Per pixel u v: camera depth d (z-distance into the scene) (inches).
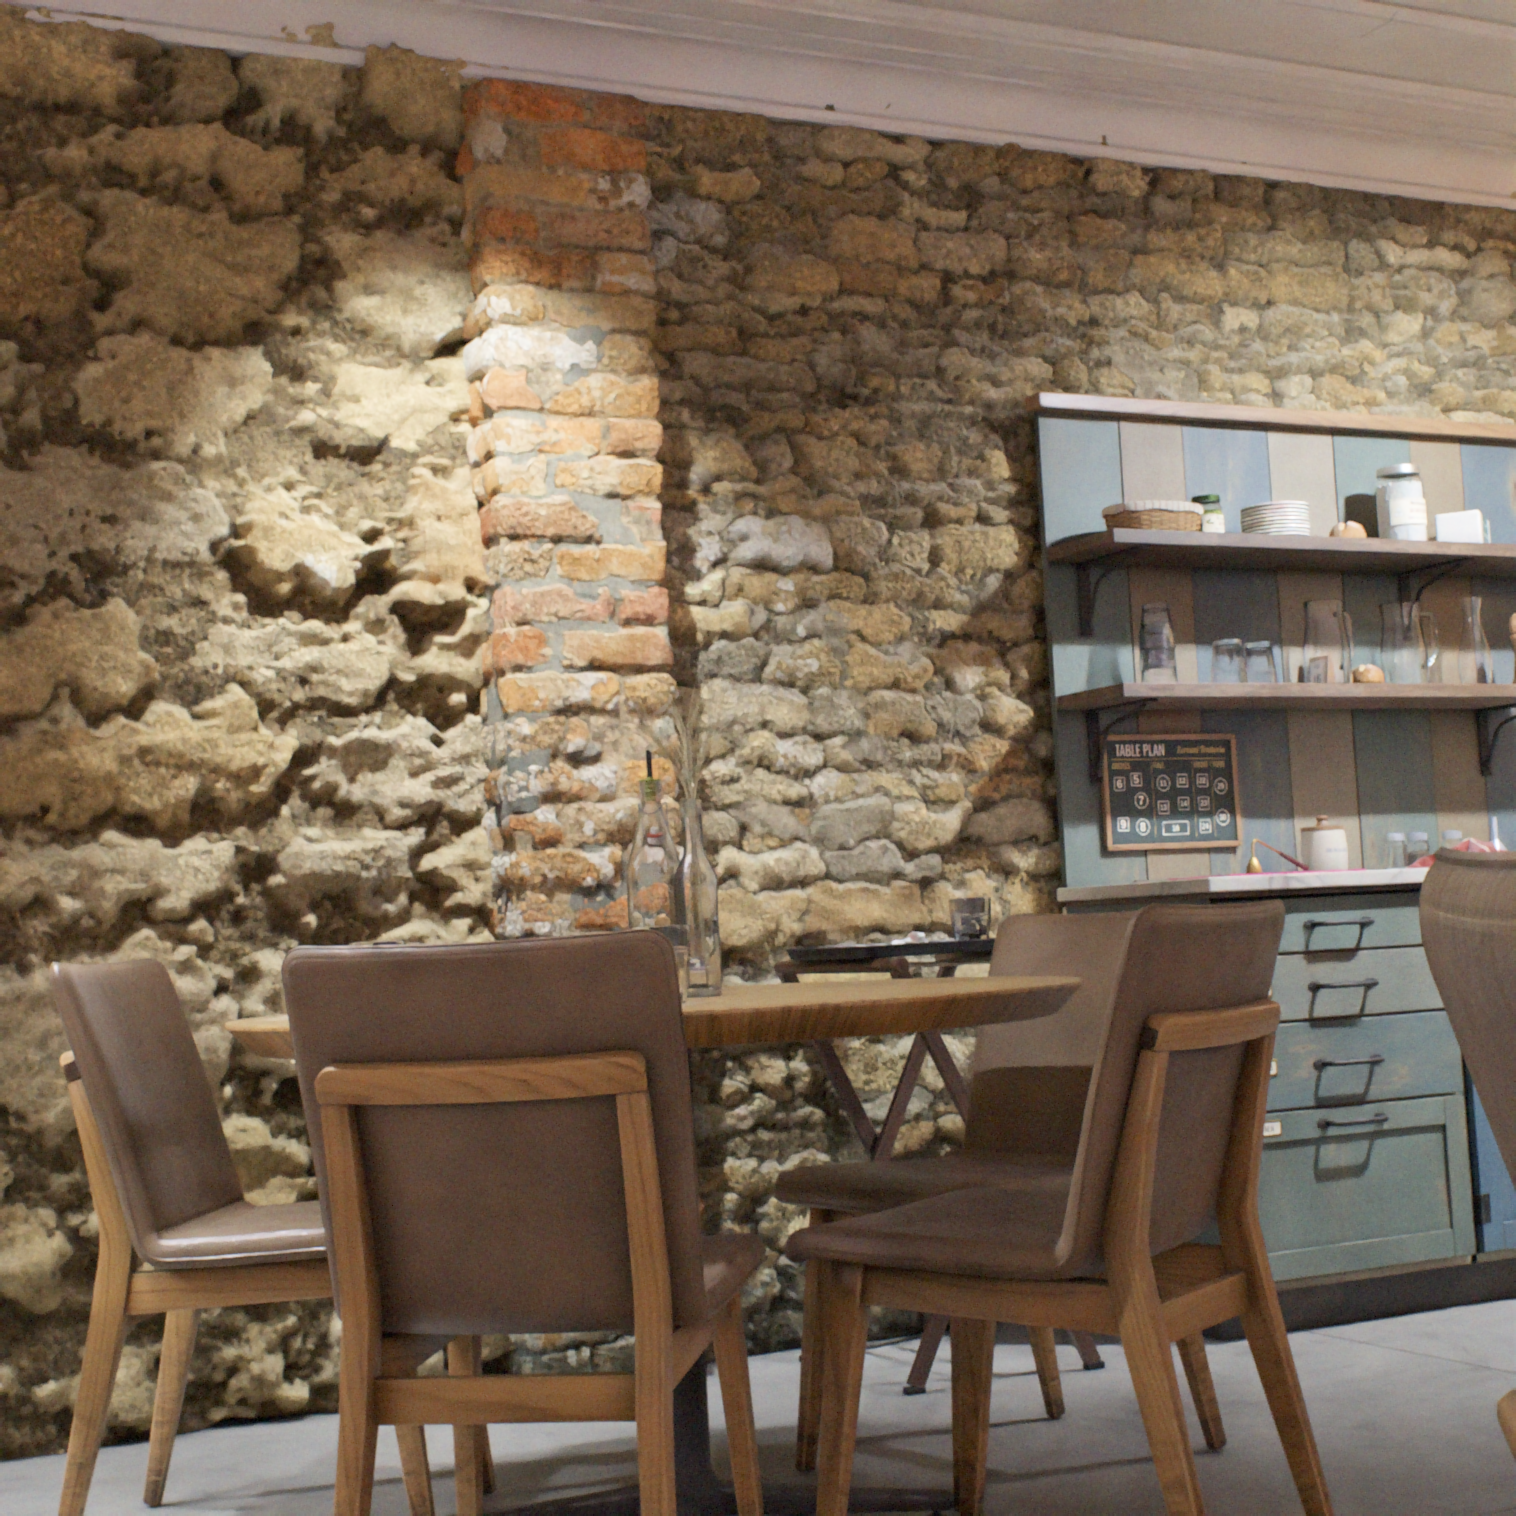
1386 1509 125.21
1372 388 217.17
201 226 168.58
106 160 166.47
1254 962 113.39
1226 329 209.84
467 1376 97.79
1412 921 185.21
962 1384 125.11
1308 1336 176.87
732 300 187.57
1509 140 220.23
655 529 178.13
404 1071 96.07
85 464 164.90
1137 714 198.23
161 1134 133.53
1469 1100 186.81
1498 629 217.44
